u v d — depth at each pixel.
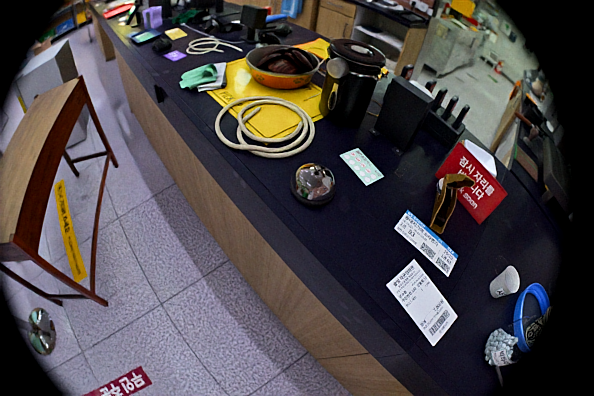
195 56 0.799
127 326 1.068
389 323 0.370
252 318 1.185
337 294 0.437
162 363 0.994
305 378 1.028
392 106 0.550
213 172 0.650
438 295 0.397
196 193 1.087
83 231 1.325
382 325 0.368
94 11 1.898
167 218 1.447
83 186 1.510
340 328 0.571
